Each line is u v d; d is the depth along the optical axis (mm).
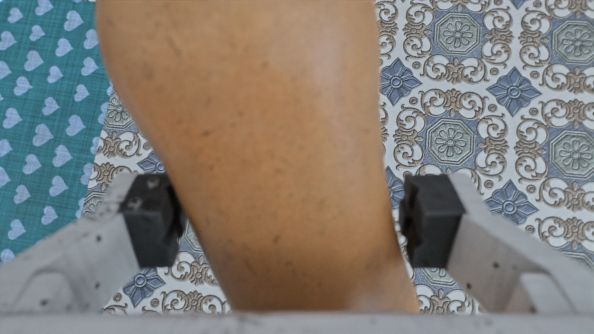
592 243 364
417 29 413
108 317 59
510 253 81
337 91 74
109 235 88
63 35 442
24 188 415
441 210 91
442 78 402
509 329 57
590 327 58
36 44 443
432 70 404
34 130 425
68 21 445
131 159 413
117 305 388
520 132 386
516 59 399
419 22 414
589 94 387
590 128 382
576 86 390
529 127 386
